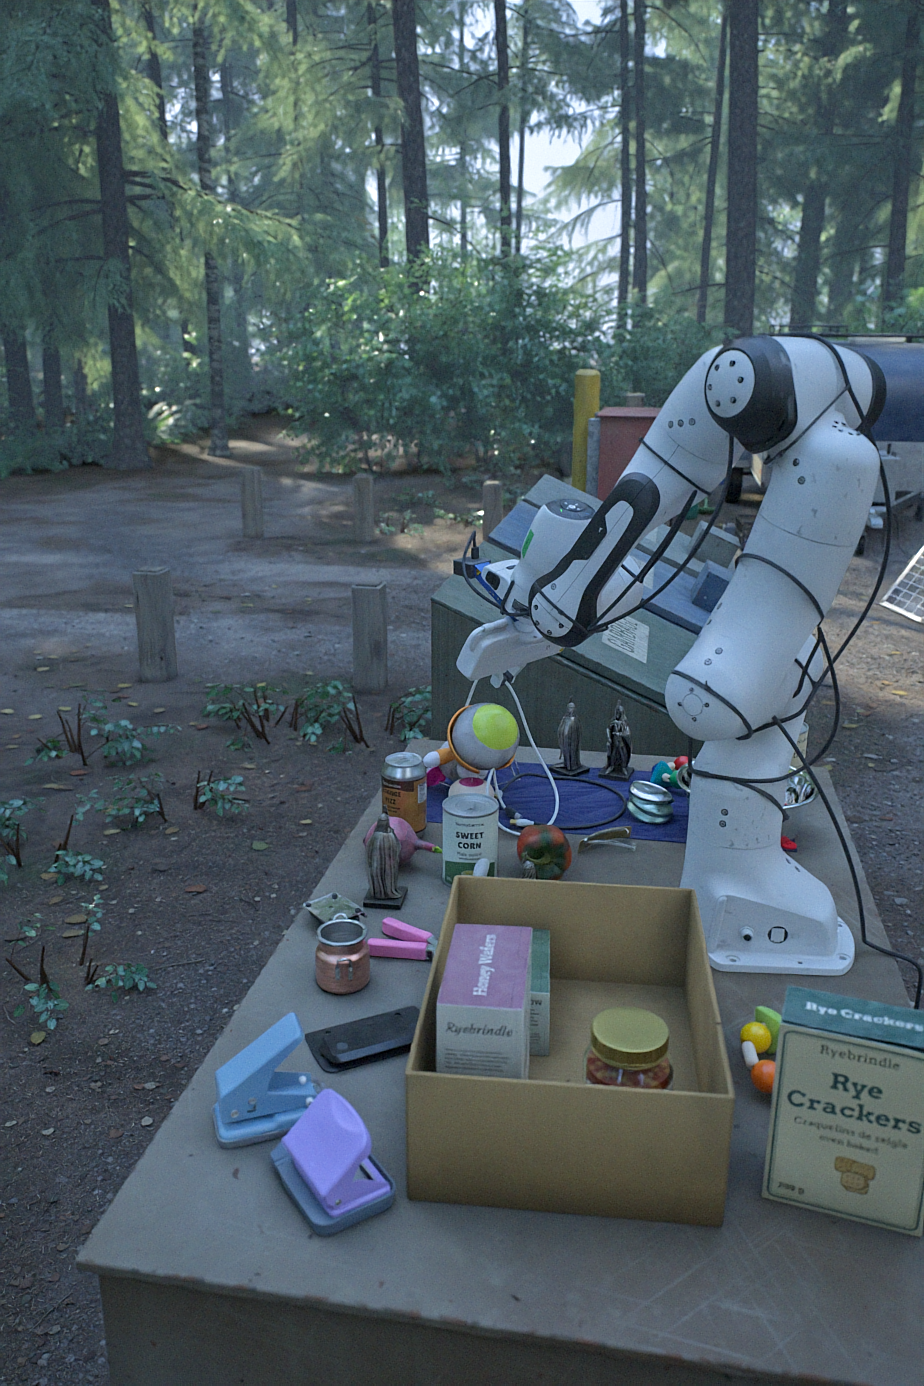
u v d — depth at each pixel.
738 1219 0.944
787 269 26.808
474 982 0.974
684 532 9.903
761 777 1.288
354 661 5.414
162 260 14.368
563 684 2.106
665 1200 0.932
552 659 2.096
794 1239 0.923
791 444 1.145
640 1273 0.889
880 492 9.179
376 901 1.452
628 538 1.341
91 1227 2.175
